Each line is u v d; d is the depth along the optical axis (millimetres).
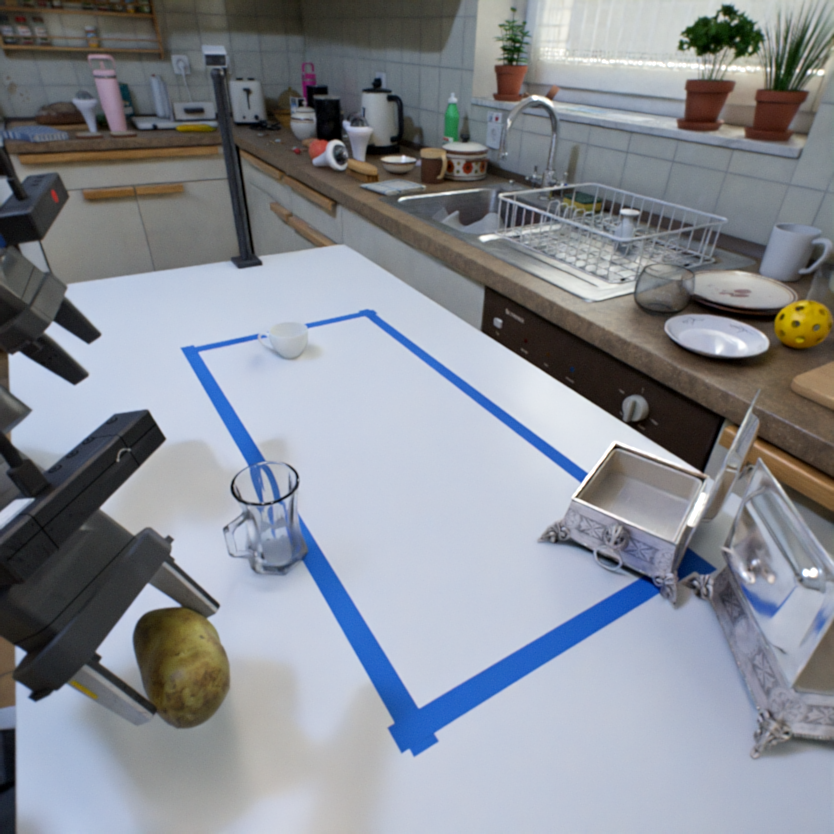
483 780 433
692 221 1427
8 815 958
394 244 1583
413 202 1713
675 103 1598
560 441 797
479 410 859
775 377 829
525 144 1863
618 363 978
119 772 434
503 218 1811
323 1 2819
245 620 545
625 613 560
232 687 489
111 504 673
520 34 2010
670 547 561
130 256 2700
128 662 507
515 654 520
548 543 635
